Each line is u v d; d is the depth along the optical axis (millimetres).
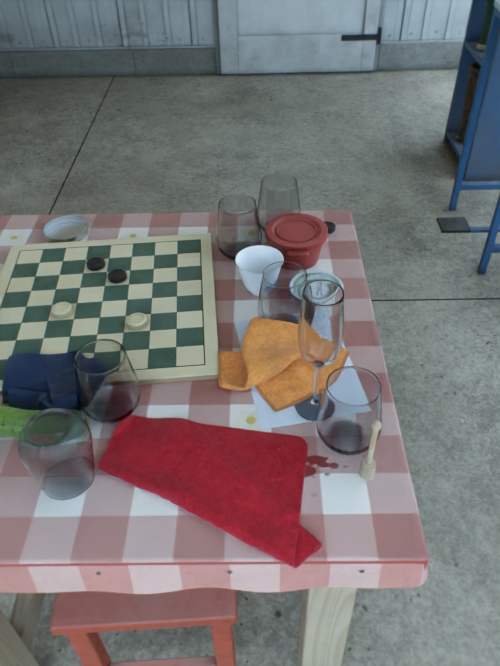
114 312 1049
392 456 829
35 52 3945
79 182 2973
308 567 729
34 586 757
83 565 730
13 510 780
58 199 2855
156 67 4004
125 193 2884
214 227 1266
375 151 3154
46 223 1291
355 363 962
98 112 3603
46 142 3313
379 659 1337
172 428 861
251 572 736
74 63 3990
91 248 1196
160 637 1381
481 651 1346
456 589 1448
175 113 3571
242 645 1364
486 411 1850
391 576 740
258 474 807
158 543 741
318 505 775
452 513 1597
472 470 1694
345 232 1242
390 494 785
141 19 3810
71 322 1032
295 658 1342
